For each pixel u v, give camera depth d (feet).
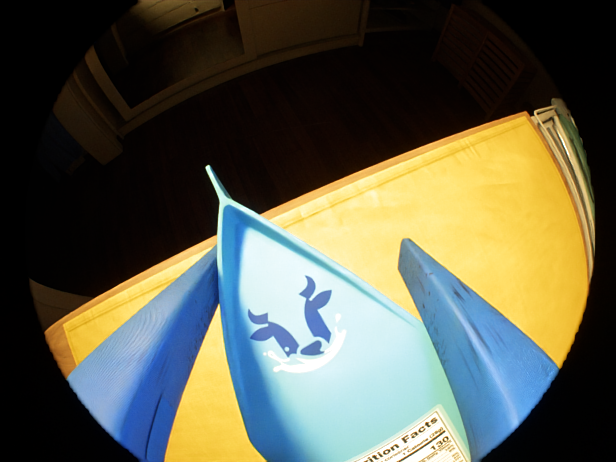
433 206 0.593
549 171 0.645
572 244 0.564
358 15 4.035
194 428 0.437
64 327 0.479
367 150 4.024
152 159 4.007
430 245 0.566
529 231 0.577
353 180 0.613
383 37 5.056
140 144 4.116
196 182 3.862
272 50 4.294
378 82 4.503
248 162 3.952
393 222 0.581
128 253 3.529
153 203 3.767
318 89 4.407
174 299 0.210
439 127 4.218
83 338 0.479
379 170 0.621
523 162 0.645
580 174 0.726
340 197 0.596
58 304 1.371
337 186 0.608
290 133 4.105
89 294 3.300
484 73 3.636
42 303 1.078
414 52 4.915
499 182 0.618
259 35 3.807
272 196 3.791
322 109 4.259
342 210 0.588
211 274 0.272
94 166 4.025
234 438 0.436
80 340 0.476
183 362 0.184
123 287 0.534
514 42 2.830
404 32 5.214
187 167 3.942
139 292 0.529
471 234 0.574
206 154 4.005
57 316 1.302
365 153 4.007
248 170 3.912
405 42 5.040
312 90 4.398
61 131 2.675
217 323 0.516
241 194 3.800
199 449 0.417
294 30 3.995
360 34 4.544
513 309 0.516
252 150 4.014
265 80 4.489
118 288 0.533
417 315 0.522
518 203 0.601
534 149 0.668
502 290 0.532
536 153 0.663
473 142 0.654
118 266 3.465
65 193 3.871
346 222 0.580
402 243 0.336
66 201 3.813
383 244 0.567
